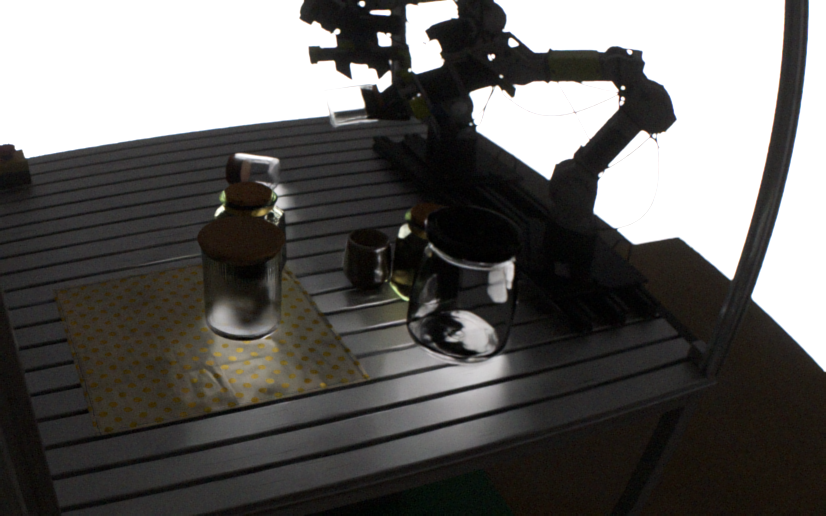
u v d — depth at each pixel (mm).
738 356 2017
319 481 861
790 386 1864
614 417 874
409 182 1354
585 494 1759
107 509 875
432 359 985
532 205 1206
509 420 883
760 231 694
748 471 1673
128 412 987
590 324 970
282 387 983
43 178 1519
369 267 1071
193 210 1359
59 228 1356
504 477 1855
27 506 792
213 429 946
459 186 1265
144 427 968
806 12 464
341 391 965
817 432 1695
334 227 1257
